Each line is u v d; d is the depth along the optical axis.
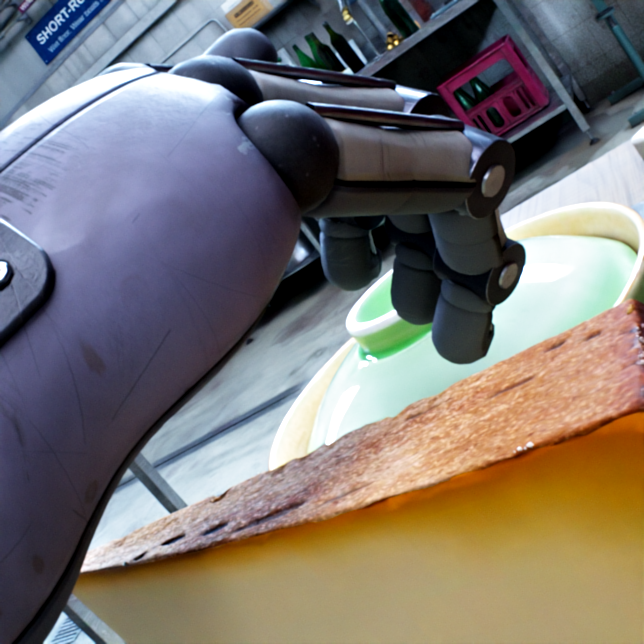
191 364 0.083
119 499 3.785
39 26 4.732
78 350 0.077
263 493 0.104
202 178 0.085
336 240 0.160
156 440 4.263
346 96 0.122
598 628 0.083
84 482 0.077
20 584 0.072
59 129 0.093
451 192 0.114
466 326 0.142
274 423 3.243
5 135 0.099
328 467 0.098
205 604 0.110
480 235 0.128
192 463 3.510
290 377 3.626
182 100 0.093
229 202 0.085
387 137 0.105
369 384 0.202
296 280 5.086
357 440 0.099
